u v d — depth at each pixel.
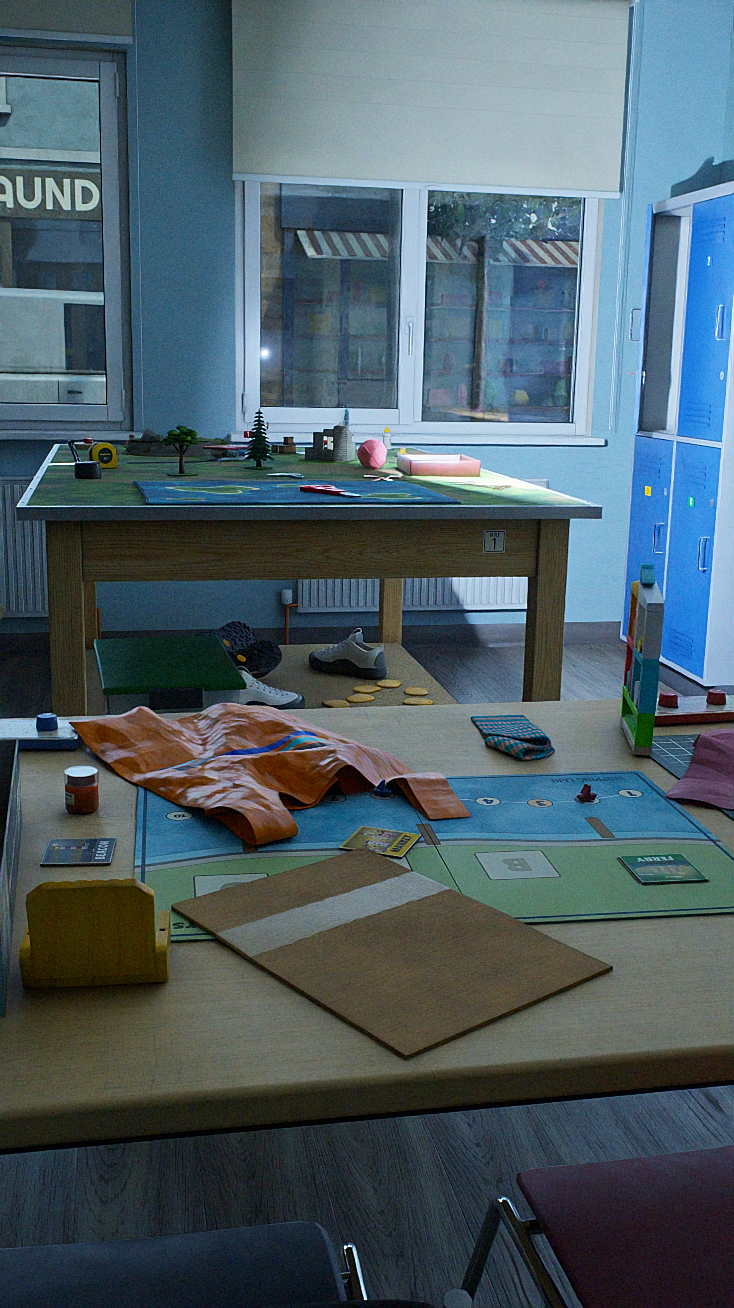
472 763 1.486
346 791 1.365
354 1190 1.913
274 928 1.032
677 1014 0.921
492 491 3.068
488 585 5.479
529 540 2.840
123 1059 0.846
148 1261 1.099
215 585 5.297
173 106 4.858
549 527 2.831
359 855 1.185
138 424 5.093
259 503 2.693
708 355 4.472
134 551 2.676
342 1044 0.871
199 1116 0.812
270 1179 1.934
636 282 5.359
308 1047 0.866
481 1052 0.865
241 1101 0.815
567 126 5.053
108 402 5.084
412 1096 0.839
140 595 5.246
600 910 1.088
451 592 5.449
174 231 4.958
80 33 4.634
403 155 4.956
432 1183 1.933
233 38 4.748
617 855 1.211
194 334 5.058
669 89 5.207
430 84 4.918
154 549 2.683
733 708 1.688
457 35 4.900
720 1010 0.928
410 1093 0.838
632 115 5.202
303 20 4.783
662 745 1.565
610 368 5.420
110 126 4.861
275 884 1.118
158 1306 1.042
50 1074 0.827
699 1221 1.159
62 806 1.315
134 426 5.092
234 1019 0.901
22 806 1.313
